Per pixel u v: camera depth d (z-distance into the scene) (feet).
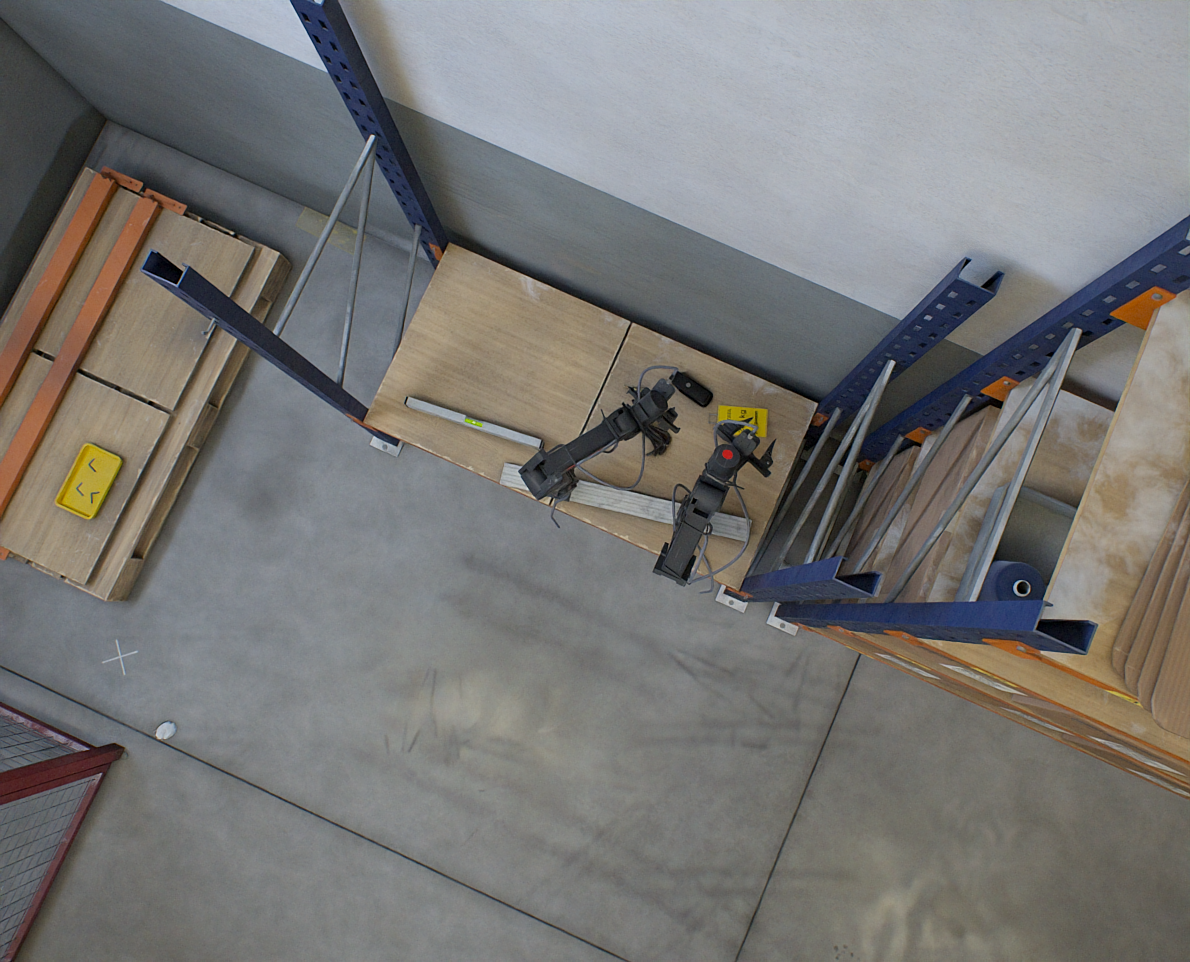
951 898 11.110
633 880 11.122
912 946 11.046
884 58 4.682
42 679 11.368
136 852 11.139
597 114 6.479
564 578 11.530
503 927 11.055
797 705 11.363
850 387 8.720
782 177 6.213
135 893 11.086
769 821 11.205
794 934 11.057
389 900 11.086
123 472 11.069
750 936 11.053
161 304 11.305
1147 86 4.122
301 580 11.516
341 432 11.730
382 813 11.201
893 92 4.901
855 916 11.083
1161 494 5.061
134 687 11.361
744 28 4.927
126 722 11.313
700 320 9.658
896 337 7.162
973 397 7.648
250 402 11.770
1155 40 3.870
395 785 11.238
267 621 11.457
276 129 9.685
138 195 11.585
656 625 11.468
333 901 11.083
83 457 11.063
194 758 11.267
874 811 11.222
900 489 9.780
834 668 11.415
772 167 6.146
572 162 7.383
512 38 6.013
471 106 7.209
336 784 11.237
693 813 11.213
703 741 11.310
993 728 11.339
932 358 8.007
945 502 7.998
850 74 4.912
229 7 7.388
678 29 5.178
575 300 10.238
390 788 11.234
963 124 4.903
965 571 6.931
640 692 11.374
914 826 11.204
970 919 11.084
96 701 11.340
